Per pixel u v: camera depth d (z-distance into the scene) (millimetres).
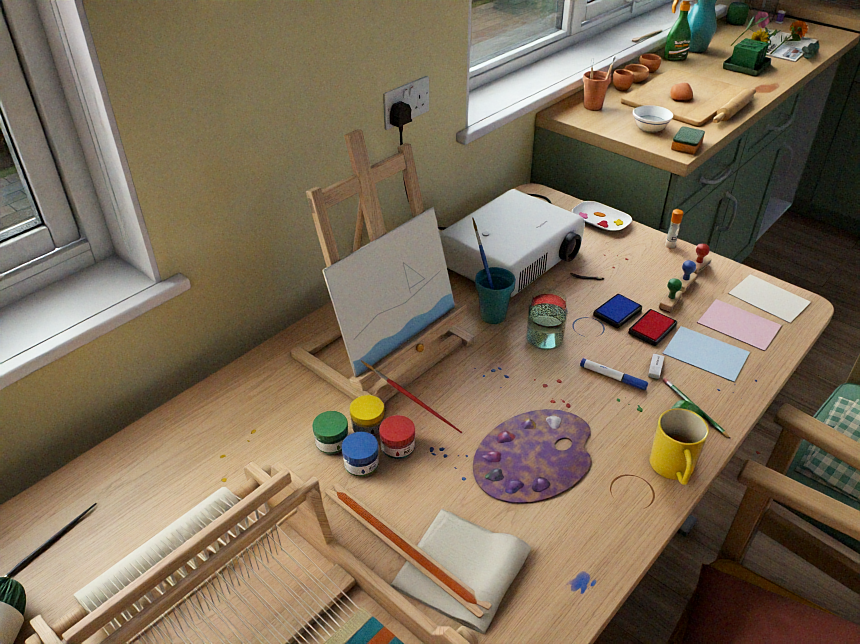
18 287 1320
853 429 1669
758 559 1941
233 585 1012
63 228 1359
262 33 1307
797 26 2602
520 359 1468
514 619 1039
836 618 1228
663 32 2489
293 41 1366
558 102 2170
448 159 1892
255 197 1461
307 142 1502
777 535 1575
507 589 1061
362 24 1475
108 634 944
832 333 2667
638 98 2154
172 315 1430
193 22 1197
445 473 1245
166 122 1240
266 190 1474
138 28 1131
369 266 1300
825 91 2859
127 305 1315
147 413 1488
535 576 1092
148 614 892
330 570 1082
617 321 1538
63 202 1338
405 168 1320
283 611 1031
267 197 1484
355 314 1299
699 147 1937
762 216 2786
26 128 1230
